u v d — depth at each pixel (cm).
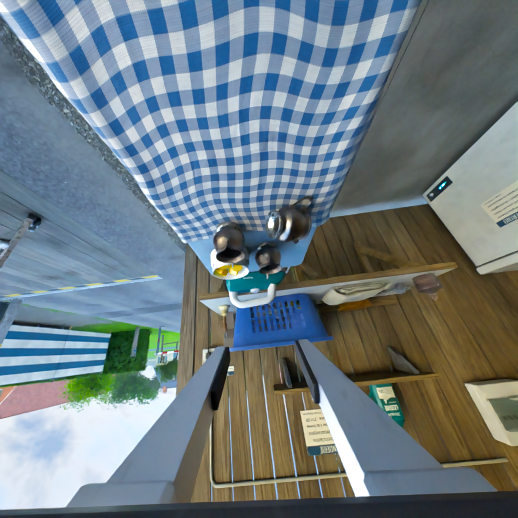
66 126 95.0
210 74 20.5
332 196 39.7
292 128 26.5
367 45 19.7
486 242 124.9
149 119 23.7
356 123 26.3
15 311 288.8
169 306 436.3
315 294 112.8
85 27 16.8
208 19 17.1
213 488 102.0
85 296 318.2
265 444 108.3
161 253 217.1
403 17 18.1
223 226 43.1
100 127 23.6
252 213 42.0
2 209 137.3
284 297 105.8
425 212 170.8
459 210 138.3
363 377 110.9
